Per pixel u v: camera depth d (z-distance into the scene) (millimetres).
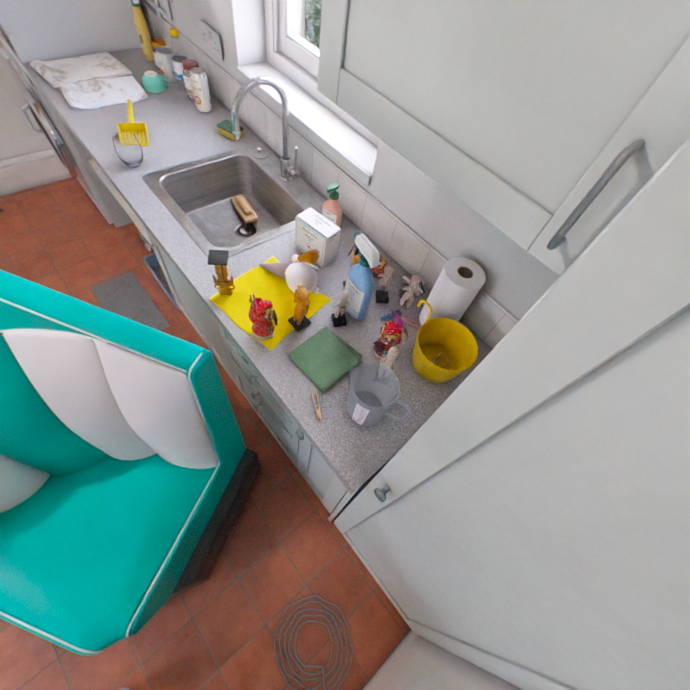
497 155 502
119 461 1141
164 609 1375
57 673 1244
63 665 1256
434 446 501
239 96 1065
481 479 463
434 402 987
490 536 521
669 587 314
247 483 1515
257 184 1505
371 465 872
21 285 822
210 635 1354
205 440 1037
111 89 1551
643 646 381
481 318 1085
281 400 935
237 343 1005
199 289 1073
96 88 1535
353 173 1191
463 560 645
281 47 1389
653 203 187
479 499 492
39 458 962
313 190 1394
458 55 476
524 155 475
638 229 197
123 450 1061
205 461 1150
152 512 1081
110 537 1032
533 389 312
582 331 251
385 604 1484
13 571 964
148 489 1107
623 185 404
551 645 545
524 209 503
